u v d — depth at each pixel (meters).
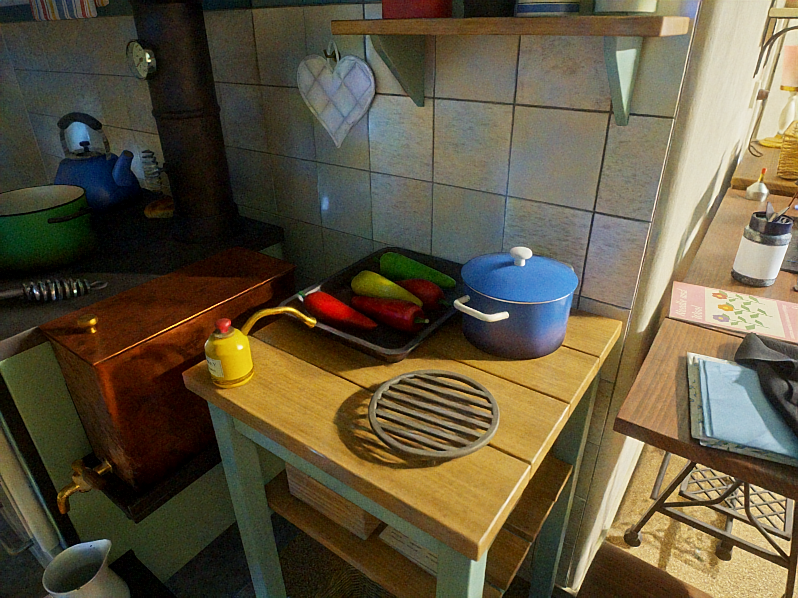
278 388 0.691
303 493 0.866
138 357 0.729
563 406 0.652
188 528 1.137
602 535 1.310
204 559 1.310
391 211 1.044
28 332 0.756
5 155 1.906
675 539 1.345
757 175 1.534
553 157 0.807
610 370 0.894
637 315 0.839
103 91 1.516
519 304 0.692
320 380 0.706
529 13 0.639
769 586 1.223
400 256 0.938
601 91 0.729
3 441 0.801
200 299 0.830
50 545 0.912
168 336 0.761
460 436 0.607
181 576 1.269
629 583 0.935
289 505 0.874
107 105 1.533
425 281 0.859
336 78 0.975
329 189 1.123
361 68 0.934
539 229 0.869
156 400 0.773
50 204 1.048
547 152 0.810
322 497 0.833
